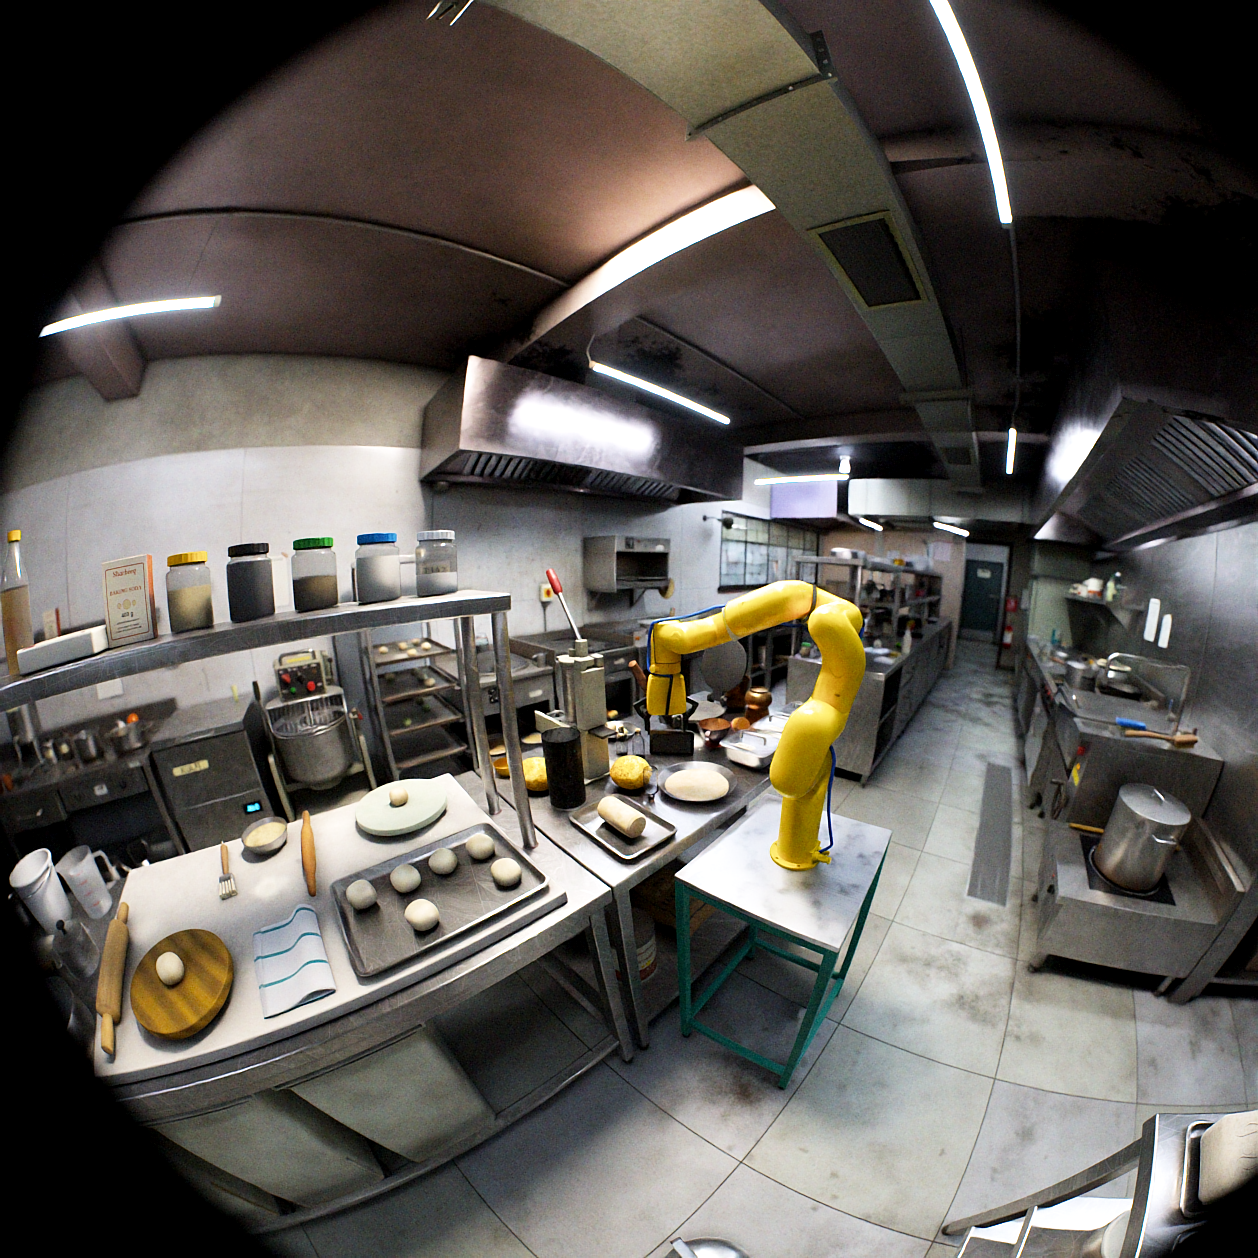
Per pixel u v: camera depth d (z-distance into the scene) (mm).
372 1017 346
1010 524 4133
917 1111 688
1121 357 615
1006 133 327
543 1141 601
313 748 1366
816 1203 453
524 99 362
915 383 1681
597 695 1120
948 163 476
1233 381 389
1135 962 804
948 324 1234
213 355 786
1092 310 690
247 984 259
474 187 673
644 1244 334
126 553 685
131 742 630
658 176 789
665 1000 1021
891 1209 390
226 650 330
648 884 1423
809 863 883
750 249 1027
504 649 727
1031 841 1942
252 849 507
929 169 515
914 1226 317
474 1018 968
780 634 4864
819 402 2954
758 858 921
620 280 1217
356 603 608
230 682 1359
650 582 3448
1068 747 1597
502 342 1823
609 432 2338
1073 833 1342
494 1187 412
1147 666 1978
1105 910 909
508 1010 1038
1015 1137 488
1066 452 1524
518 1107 598
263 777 1232
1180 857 979
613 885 750
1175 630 1583
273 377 1168
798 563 2719
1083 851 1213
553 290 1440
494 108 363
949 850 1981
